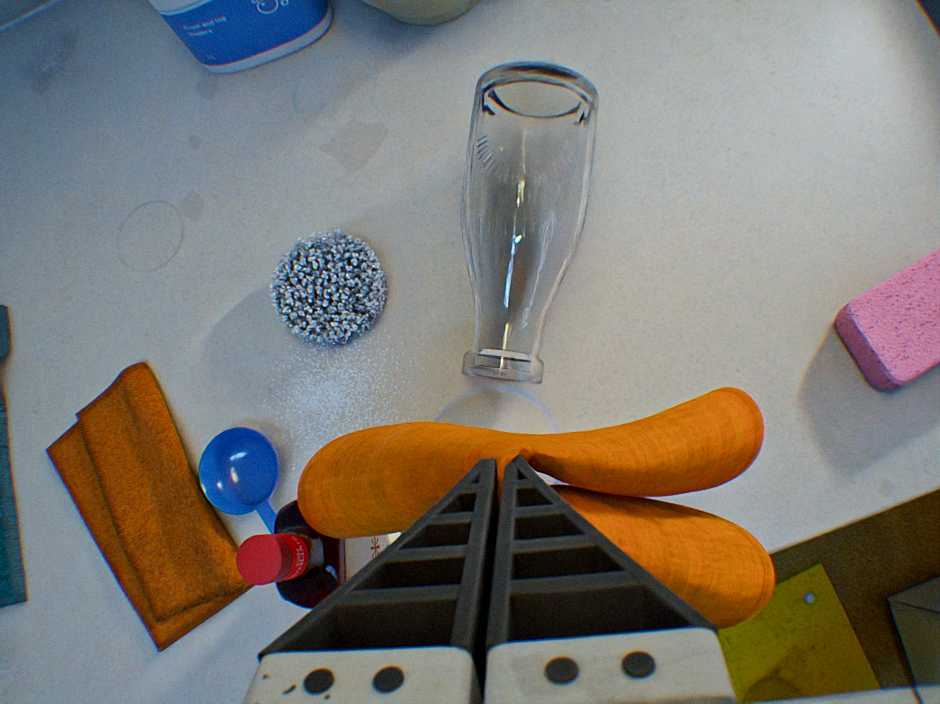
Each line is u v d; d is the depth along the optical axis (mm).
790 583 1215
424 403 449
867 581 1205
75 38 562
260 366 471
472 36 501
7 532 465
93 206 520
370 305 438
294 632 105
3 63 570
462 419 443
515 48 494
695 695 82
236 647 433
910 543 1207
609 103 474
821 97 453
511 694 87
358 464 252
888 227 428
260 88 519
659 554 206
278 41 502
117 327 494
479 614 108
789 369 420
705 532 237
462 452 182
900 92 446
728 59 469
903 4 459
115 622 448
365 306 448
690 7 481
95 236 514
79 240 515
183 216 505
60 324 502
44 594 460
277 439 458
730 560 233
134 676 438
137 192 516
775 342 424
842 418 409
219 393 471
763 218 442
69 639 450
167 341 485
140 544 450
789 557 1236
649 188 457
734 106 461
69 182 529
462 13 502
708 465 233
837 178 440
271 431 460
